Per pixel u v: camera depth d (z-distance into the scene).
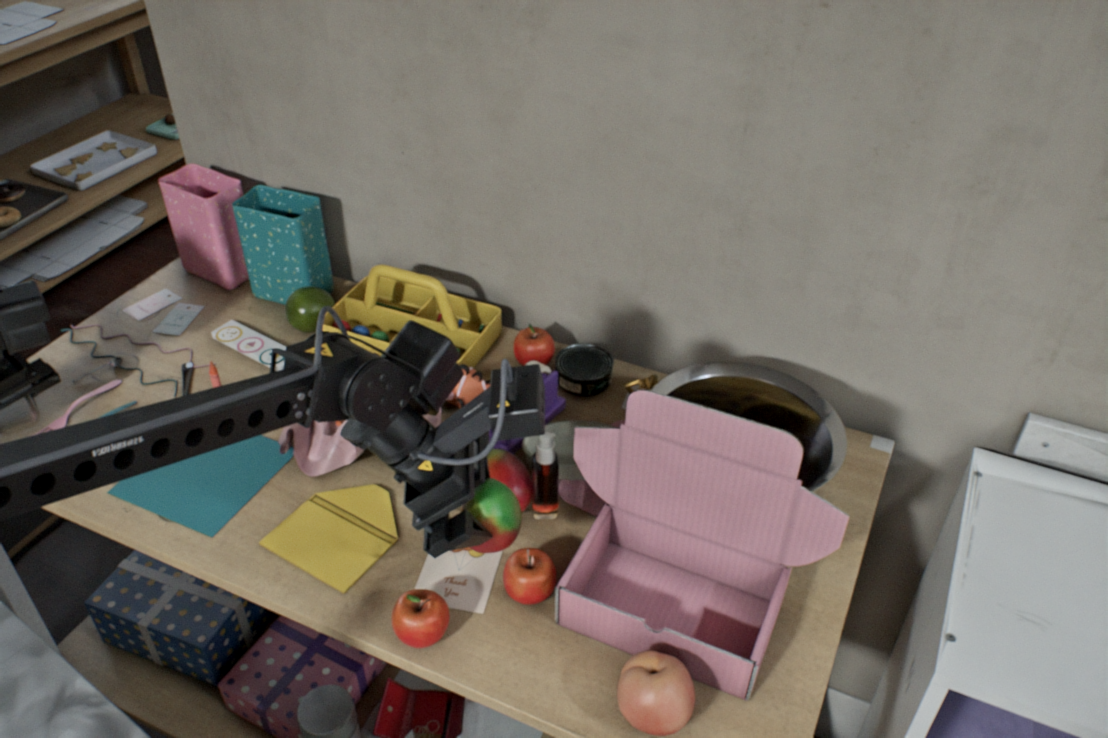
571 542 1.126
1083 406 1.143
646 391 0.958
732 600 1.058
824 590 1.074
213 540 1.123
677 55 1.112
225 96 1.469
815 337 1.253
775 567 1.024
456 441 0.873
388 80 1.315
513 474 1.124
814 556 0.989
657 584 1.075
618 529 1.102
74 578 1.993
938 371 1.202
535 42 1.183
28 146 3.017
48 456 0.554
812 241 1.174
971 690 0.952
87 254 2.778
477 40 1.217
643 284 1.326
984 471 1.185
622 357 1.422
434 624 0.977
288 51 1.363
